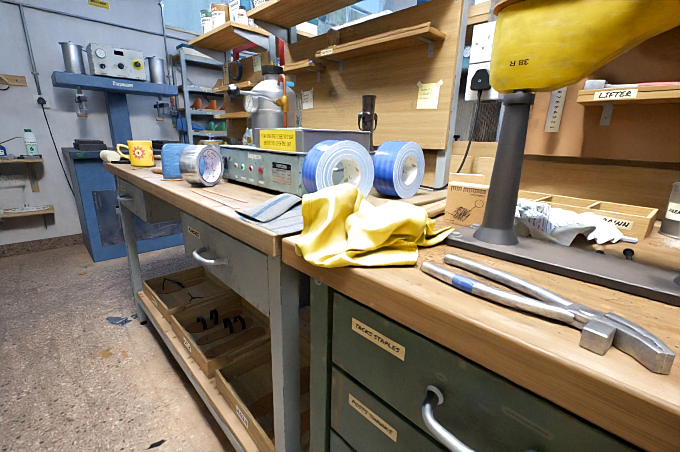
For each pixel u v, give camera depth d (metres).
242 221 0.536
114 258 2.530
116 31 2.694
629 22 0.301
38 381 1.291
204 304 1.392
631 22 0.300
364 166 0.645
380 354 0.395
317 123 1.244
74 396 1.224
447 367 0.327
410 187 0.780
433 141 0.903
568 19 0.333
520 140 0.391
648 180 0.630
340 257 0.357
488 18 0.803
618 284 0.319
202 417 1.150
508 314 0.272
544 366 0.226
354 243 0.381
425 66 0.882
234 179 0.902
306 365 1.133
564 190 0.734
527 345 0.233
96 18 2.589
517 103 0.380
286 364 0.588
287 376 0.596
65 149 2.347
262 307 0.610
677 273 0.339
